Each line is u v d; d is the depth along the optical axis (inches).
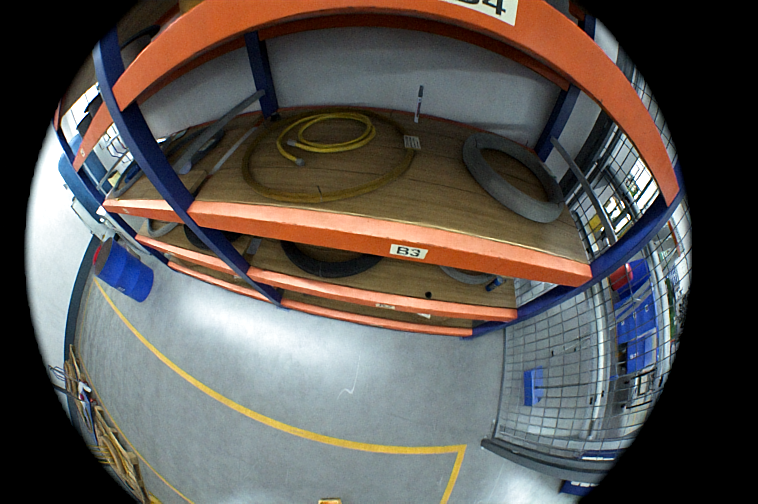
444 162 19.14
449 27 12.38
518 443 26.60
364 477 27.54
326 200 15.88
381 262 31.03
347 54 20.32
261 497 20.93
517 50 11.17
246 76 23.29
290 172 18.24
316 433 33.88
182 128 32.06
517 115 21.22
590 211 28.17
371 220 15.19
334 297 29.93
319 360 43.05
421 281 29.40
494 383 37.78
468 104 23.17
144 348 38.64
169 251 32.71
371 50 19.36
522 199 14.30
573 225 15.48
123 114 5.47
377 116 23.99
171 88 21.65
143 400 28.62
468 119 25.36
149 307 46.35
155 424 25.37
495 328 32.19
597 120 11.55
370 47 18.95
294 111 26.62
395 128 22.65
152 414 27.08
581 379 30.96
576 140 18.38
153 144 10.04
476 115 24.26
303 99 27.74
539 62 10.79
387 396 38.70
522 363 39.22
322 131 22.31
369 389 39.66
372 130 21.33
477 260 14.47
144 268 48.27
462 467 26.47
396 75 22.28
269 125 24.42
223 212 16.02
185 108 27.27
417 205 15.92
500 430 27.83
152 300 47.79
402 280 29.54
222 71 21.55
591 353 14.60
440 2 2.53
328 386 39.98
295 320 47.80
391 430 34.32
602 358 12.47
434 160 19.24
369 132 21.37
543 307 20.24
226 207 16.32
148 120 27.41
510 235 14.52
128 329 40.56
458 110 24.62
